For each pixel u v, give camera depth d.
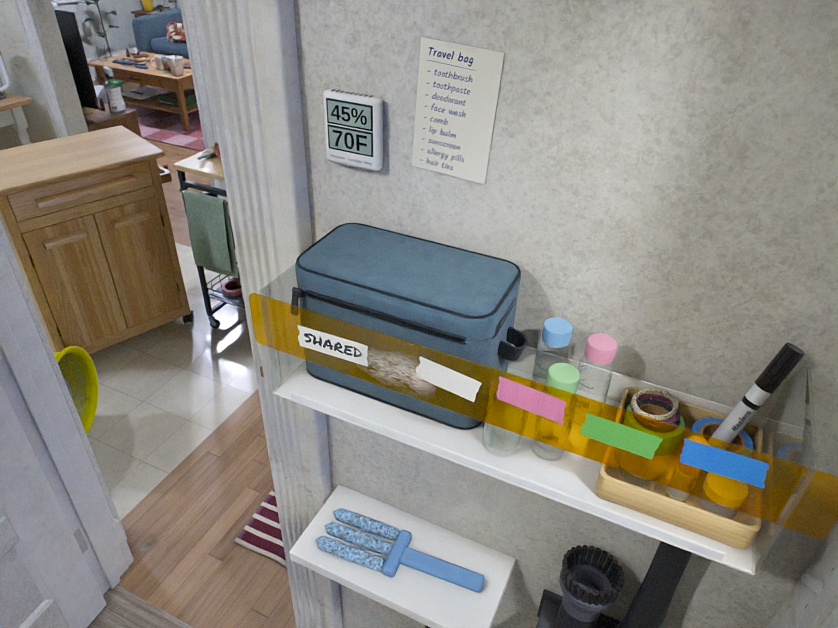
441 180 0.587
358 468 0.889
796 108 0.433
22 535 1.423
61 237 2.291
